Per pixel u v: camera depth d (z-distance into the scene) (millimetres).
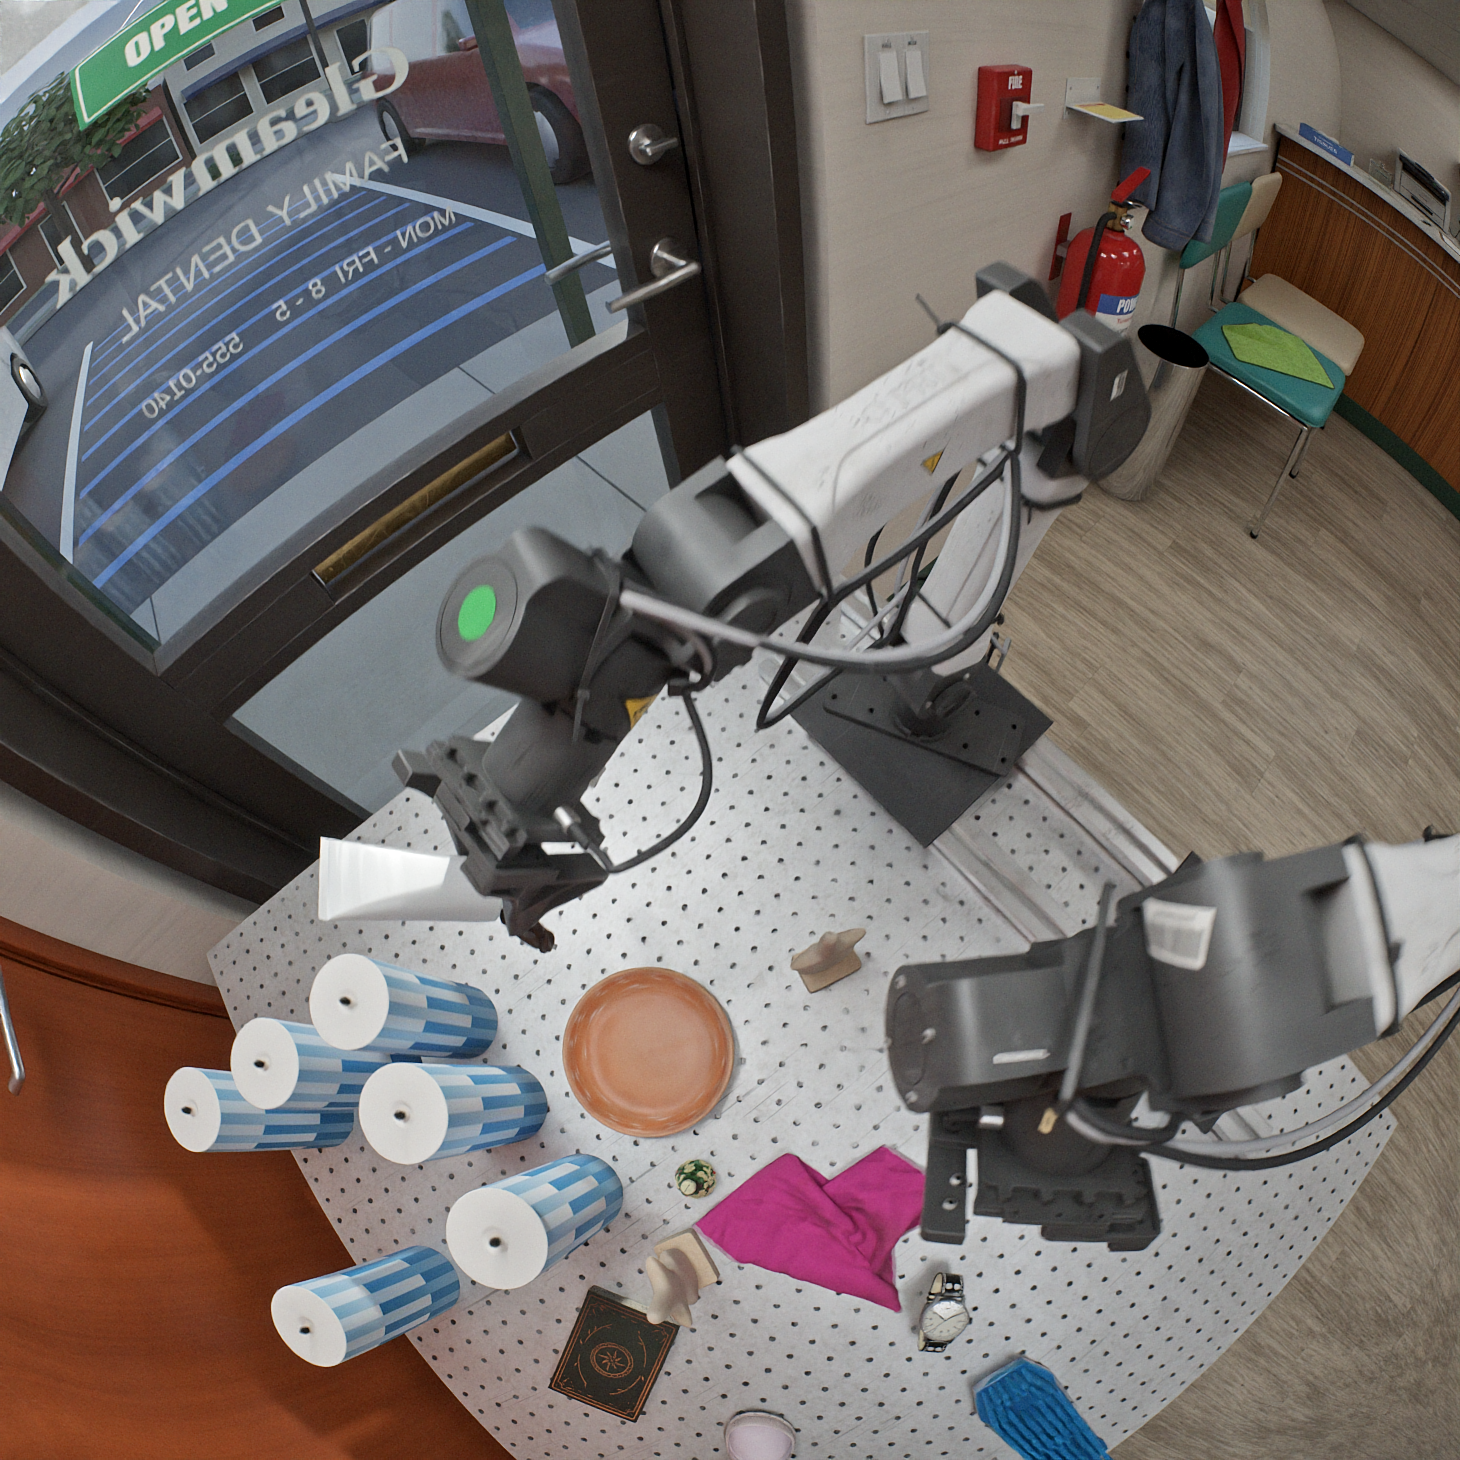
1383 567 1541
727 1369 456
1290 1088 145
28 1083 381
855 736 686
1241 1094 153
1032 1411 363
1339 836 1228
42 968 513
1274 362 1332
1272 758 1343
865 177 656
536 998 644
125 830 566
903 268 813
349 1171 568
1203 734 1396
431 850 730
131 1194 415
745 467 319
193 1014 748
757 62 472
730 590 303
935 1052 210
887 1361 443
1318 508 1667
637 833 714
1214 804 1318
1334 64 1083
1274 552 1607
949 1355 437
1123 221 856
